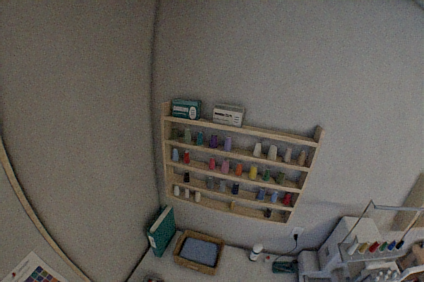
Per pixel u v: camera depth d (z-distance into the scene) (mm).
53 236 331
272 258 1006
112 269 631
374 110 588
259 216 895
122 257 727
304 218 895
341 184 761
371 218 730
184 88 789
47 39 241
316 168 769
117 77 579
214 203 967
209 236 1047
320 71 609
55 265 288
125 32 536
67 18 273
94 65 451
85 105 460
